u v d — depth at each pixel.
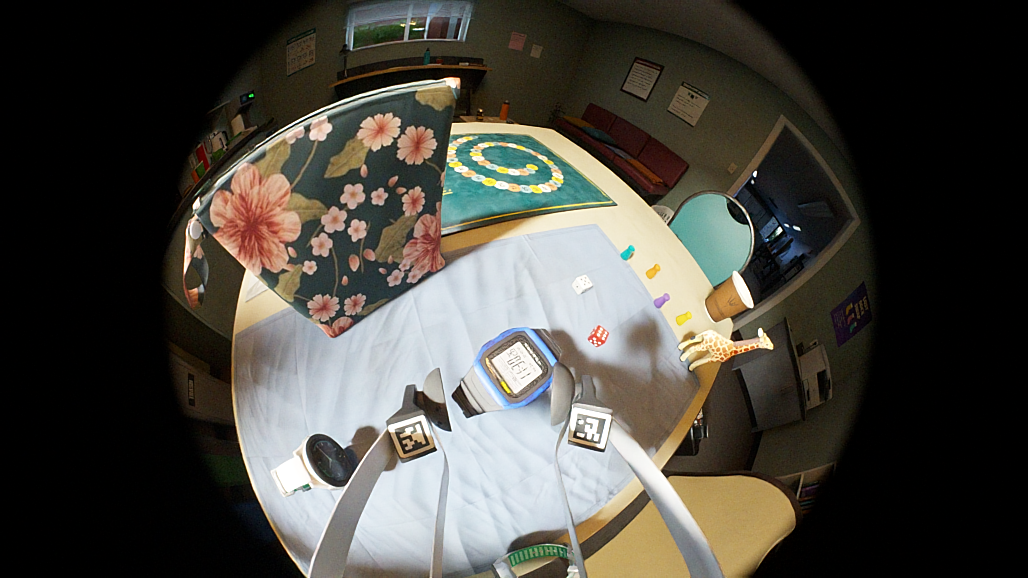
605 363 0.195
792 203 1.534
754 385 0.971
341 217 0.093
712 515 0.104
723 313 0.260
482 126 0.492
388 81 1.236
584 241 0.287
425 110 0.090
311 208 0.072
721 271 0.595
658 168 1.730
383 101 0.067
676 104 1.199
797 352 0.631
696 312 0.285
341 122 0.057
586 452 0.145
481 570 0.062
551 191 0.337
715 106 0.829
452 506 0.098
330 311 0.121
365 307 0.152
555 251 0.260
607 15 0.782
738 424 0.933
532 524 0.100
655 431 0.164
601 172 0.482
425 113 0.091
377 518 0.070
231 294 0.321
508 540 0.087
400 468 0.105
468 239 0.237
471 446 0.131
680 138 1.409
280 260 0.068
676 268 0.334
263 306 0.115
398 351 0.154
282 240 0.064
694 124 1.168
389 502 0.084
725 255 0.568
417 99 0.081
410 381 0.145
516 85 2.036
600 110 1.991
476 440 0.135
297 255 0.078
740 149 0.861
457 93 0.093
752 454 0.710
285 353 0.109
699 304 0.301
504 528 0.095
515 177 0.335
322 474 0.050
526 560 0.074
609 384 0.184
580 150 0.554
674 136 1.458
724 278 0.587
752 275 3.287
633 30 0.840
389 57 0.949
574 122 2.047
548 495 0.118
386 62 0.976
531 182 0.338
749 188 5.066
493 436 0.139
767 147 0.563
